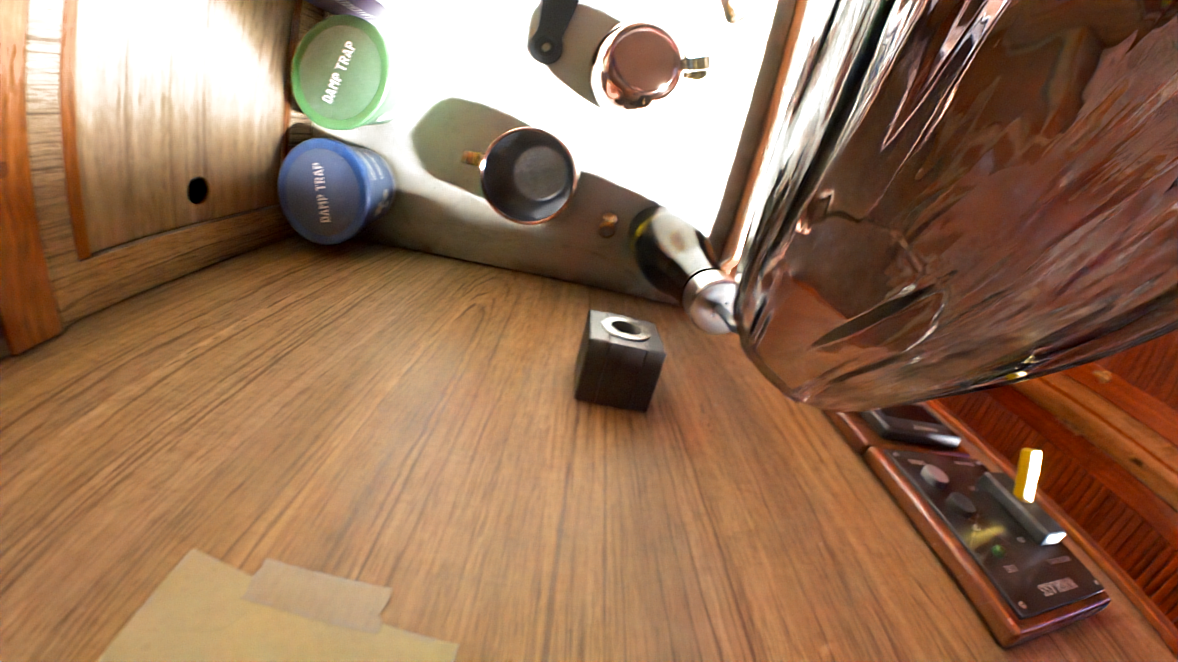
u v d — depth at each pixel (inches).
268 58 11.67
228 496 5.01
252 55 10.86
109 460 4.50
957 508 7.52
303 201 13.78
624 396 10.05
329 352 9.29
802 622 5.42
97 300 7.37
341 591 4.40
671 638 4.96
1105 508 20.74
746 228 16.44
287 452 6.20
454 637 4.36
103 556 3.30
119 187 7.50
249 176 12.79
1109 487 20.82
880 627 5.38
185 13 7.58
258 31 10.66
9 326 4.74
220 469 5.36
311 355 8.97
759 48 14.51
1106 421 21.36
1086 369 23.74
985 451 11.97
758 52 14.59
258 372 7.81
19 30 3.24
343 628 4.00
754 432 10.54
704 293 9.25
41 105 4.52
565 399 10.06
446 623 4.50
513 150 15.86
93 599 2.80
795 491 8.53
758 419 11.24
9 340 4.79
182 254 10.27
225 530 4.52
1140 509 17.59
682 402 11.21
